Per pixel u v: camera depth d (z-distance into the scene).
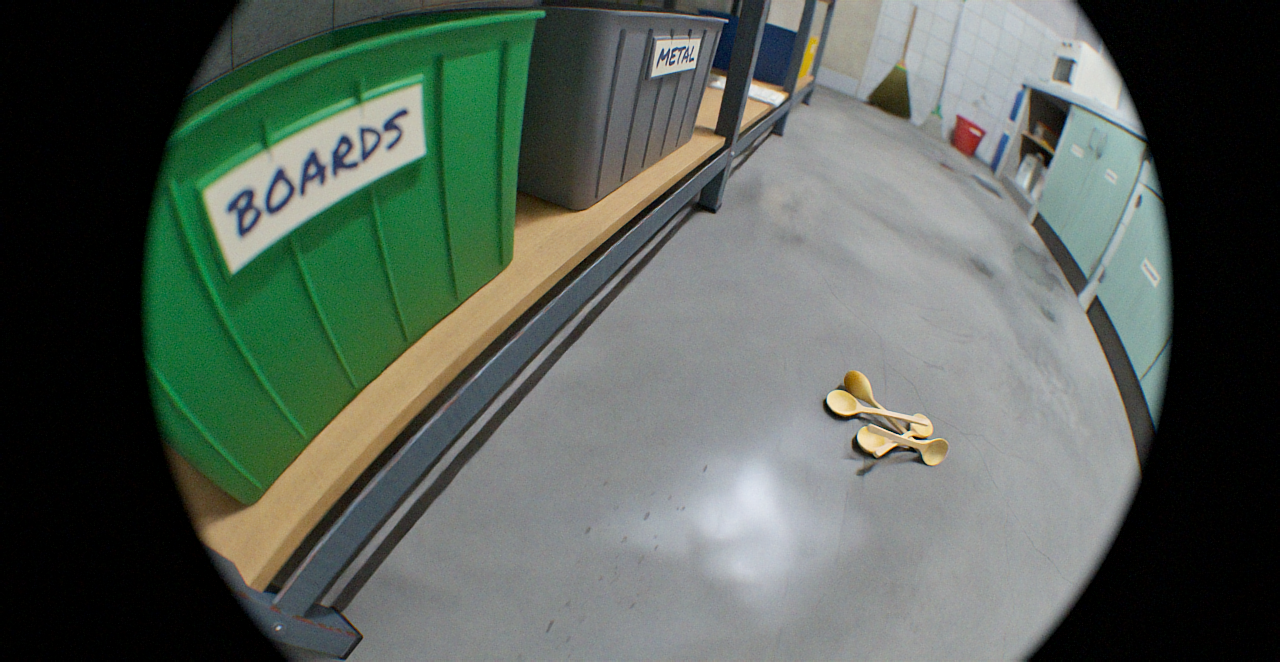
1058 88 1.225
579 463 0.423
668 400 0.503
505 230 0.348
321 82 0.131
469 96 0.234
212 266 0.108
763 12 0.592
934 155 1.965
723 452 0.458
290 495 0.175
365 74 0.154
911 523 0.396
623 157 0.496
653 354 0.556
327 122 0.145
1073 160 1.129
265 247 0.136
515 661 0.250
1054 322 0.836
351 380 0.234
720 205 0.882
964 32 2.086
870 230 0.958
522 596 0.303
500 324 0.338
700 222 0.833
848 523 0.398
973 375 0.612
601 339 0.562
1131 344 0.615
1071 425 0.533
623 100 0.425
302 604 0.148
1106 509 0.356
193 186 0.083
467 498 0.366
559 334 0.556
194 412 0.105
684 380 0.530
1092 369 0.699
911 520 0.400
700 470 0.437
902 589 0.330
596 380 0.510
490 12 0.261
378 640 0.220
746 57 0.652
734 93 0.703
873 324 0.675
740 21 0.615
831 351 0.609
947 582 0.328
